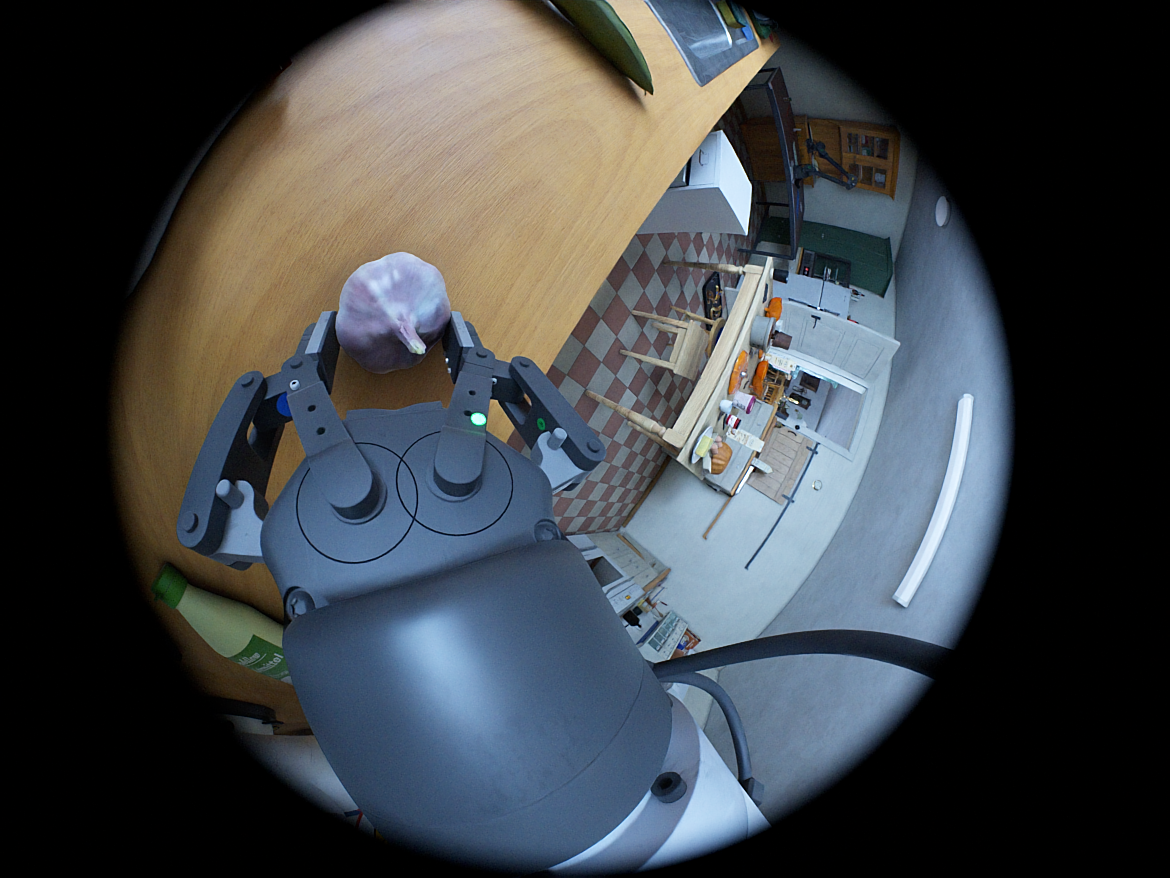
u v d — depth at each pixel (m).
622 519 3.031
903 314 0.998
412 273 0.079
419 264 0.083
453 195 0.094
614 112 0.103
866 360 1.292
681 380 2.356
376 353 0.085
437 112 0.059
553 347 0.184
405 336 0.073
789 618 1.289
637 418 1.252
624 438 2.108
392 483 0.051
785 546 1.786
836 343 1.519
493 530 0.056
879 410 1.359
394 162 0.067
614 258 0.178
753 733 0.488
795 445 2.008
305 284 0.071
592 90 0.084
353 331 0.074
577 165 0.120
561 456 0.090
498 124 0.080
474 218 0.108
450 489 0.053
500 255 0.129
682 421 1.092
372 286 0.070
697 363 1.407
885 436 1.157
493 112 0.073
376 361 0.088
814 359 1.936
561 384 1.406
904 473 0.713
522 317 0.158
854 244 1.343
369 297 0.071
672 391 2.322
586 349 1.404
